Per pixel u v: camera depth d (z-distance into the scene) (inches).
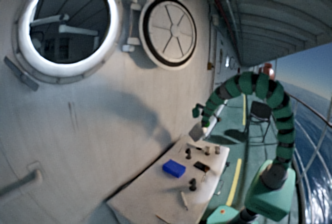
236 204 42.17
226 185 54.08
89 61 16.83
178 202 25.49
